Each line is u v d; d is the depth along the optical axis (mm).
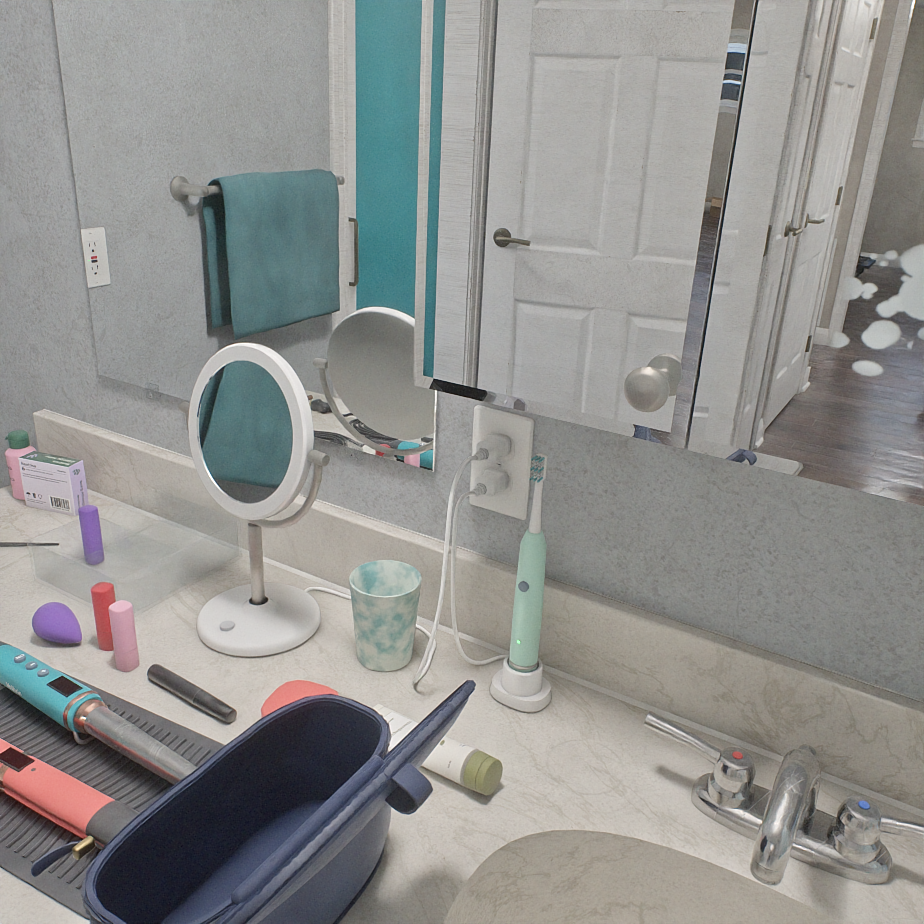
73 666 900
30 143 1137
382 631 890
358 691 884
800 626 791
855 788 787
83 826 675
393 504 1004
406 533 995
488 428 895
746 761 735
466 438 920
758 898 698
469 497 938
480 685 903
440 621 995
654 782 785
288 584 1069
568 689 903
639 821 743
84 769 763
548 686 884
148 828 582
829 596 768
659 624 845
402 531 999
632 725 856
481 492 872
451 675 916
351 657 937
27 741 791
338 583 1064
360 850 632
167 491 1185
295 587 1036
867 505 726
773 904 693
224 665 914
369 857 648
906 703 748
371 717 682
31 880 655
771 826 605
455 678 912
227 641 929
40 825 704
